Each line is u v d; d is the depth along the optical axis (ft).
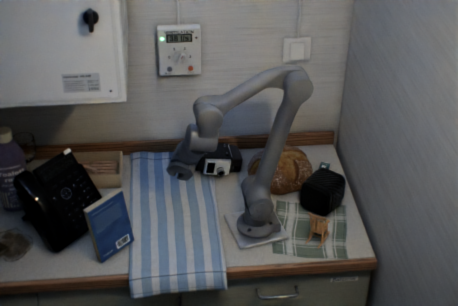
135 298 6.098
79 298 6.286
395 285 5.984
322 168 6.838
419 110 5.219
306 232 6.577
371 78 6.351
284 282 6.435
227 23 6.788
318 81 7.264
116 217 6.134
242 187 6.471
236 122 7.451
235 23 6.796
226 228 6.610
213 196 6.949
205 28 6.794
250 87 5.664
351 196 6.996
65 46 5.332
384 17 5.903
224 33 6.845
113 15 5.224
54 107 7.124
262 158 6.153
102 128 7.325
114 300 6.345
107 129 7.338
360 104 6.742
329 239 6.506
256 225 6.459
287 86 5.673
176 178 7.172
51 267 6.191
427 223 5.178
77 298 6.284
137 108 7.229
